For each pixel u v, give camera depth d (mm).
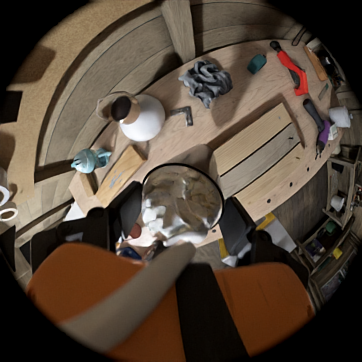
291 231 1239
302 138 246
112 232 52
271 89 230
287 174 261
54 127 188
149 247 427
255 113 269
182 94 291
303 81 132
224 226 84
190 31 129
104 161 390
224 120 293
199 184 78
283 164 257
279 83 212
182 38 150
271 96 238
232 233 69
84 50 77
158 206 73
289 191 305
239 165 284
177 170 87
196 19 104
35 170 205
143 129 255
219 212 93
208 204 79
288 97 219
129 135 271
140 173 378
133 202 75
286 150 244
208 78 235
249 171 283
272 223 342
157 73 304
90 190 400
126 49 146
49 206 496
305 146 249
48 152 229
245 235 57
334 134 150
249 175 286
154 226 80
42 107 81
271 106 249
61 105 156
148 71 272
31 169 142
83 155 271
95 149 386
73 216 648
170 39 169
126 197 66
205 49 253
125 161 341
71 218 670
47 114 132
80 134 325
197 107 296
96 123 350
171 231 77
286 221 1215
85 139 377
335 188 721
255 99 255
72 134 286
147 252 412
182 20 88
